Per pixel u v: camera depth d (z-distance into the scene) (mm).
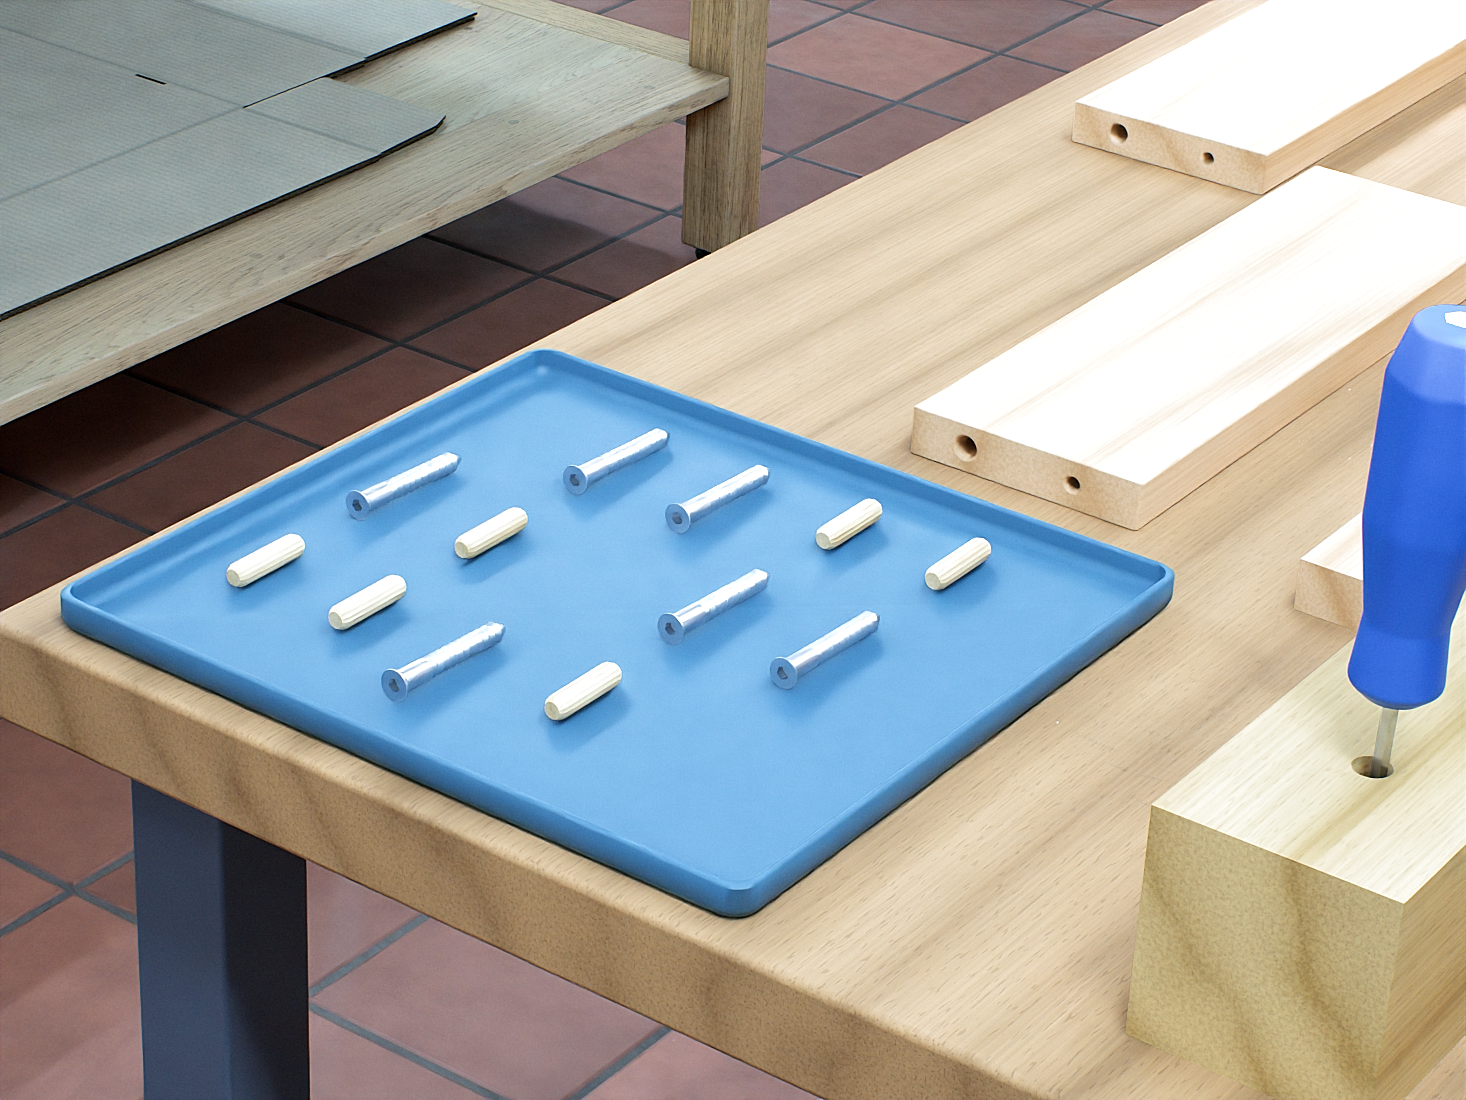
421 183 3124
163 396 3184
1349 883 866
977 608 1120
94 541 2937
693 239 3492
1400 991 877
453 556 1136
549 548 1144
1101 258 1380
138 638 1068
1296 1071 897
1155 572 1134
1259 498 1203
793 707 1061
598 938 981
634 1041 2354
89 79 3289
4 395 2715
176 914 1140
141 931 1154
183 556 1126
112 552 2922
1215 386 1238
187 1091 1171
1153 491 1178
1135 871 995
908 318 1322
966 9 4195
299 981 1171
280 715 1042
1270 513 1194
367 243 3013
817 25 4127
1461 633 980
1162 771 1044
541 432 1218
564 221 3577
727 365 1279
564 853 991
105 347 2799
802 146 3788
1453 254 1352
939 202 1423
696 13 3388
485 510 1165
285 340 3299
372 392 3209
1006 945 960
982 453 1204
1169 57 1532
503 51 3427
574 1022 2370
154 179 3083
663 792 1016
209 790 1058
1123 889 987
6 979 2386
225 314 2889
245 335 3305
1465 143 1506
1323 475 1221
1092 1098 901
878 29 4120
